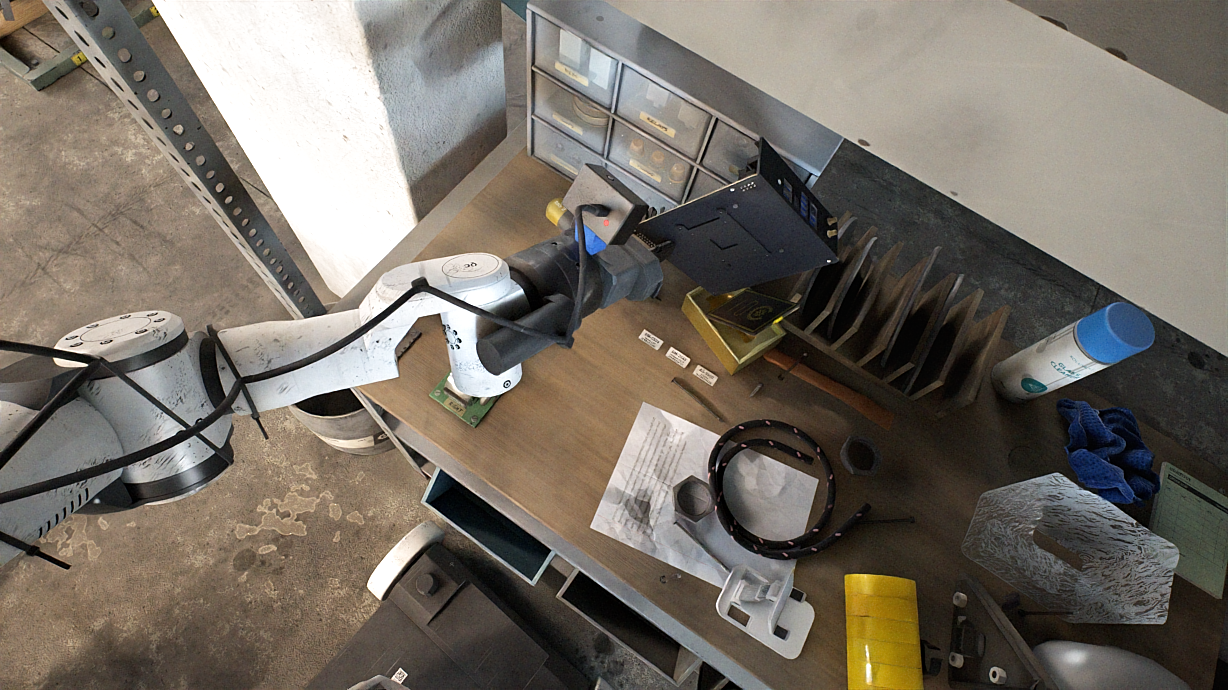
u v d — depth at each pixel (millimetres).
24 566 1442
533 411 807
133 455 350
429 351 824
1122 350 720
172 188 1893
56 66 1979
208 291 1771
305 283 771
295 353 490
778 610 640
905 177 2248
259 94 990
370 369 513
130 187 1879
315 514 1560
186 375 451
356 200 1105
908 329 891
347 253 1402
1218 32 100
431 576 1304
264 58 878
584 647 1506
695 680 1504
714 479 772
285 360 486
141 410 428
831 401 860
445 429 784
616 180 576
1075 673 654
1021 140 112
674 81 705
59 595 1426
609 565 740
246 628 1442
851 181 2211
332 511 1568
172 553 1488
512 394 813
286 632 1448
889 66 116
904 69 115
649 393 835
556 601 1541
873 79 120
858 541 785
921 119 120
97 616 1418
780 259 704
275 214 1896
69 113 1962
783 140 687
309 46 777
